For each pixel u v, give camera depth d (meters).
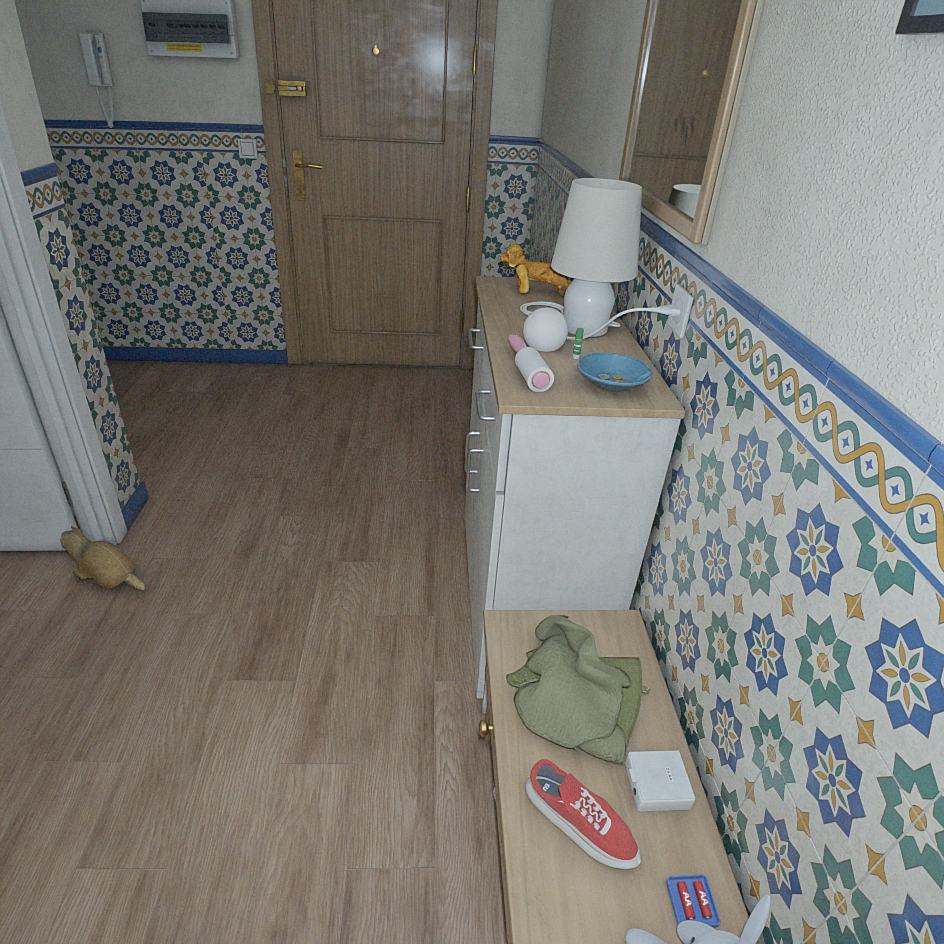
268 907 1.272
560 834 0.990
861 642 0.707
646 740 1.140
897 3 0.651
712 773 1.070
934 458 0.600
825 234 0.786
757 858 0.910
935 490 0.605
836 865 0.732
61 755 1.518
